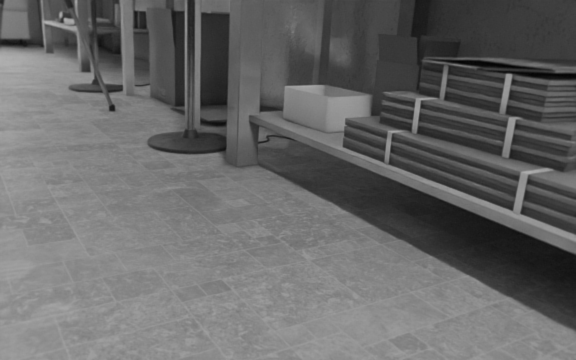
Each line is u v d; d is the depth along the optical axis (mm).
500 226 1229
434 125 1036
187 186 1374
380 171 1090
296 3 2489
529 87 891
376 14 2046
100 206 1203
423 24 1780
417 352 743
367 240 1107
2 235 1027
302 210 1254
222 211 1218
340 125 1370
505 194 867
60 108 2263
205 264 960
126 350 709
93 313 788
